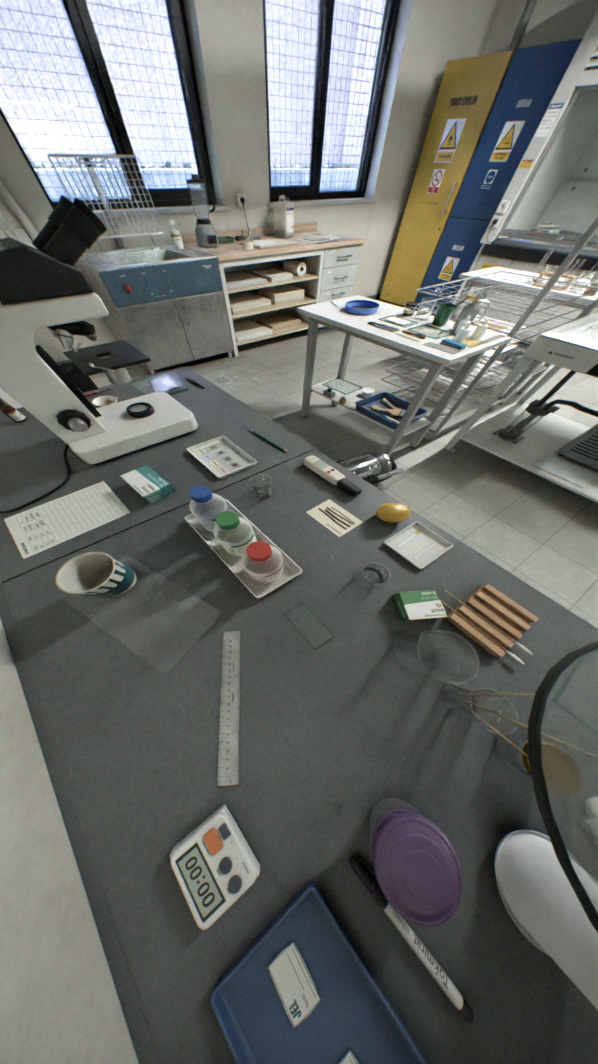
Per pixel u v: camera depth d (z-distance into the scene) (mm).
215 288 2239
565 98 1908
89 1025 214
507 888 260
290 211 2437
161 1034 227
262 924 260
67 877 268
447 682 382
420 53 2228
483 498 1687
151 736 344
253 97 1954
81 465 647
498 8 2246
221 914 253
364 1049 222
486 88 2224
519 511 1625
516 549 1465
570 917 216
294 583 470
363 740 343
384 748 338
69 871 273
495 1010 234
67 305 428
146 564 490
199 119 1968
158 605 445
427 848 247
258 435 715
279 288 2783
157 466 646
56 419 554
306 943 252
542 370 2177
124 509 566
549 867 250
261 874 278
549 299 1746
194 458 665
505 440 1806
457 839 293
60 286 405
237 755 332
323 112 2261
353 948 246
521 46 2280
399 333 1244
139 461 657
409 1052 221
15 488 600
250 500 584
